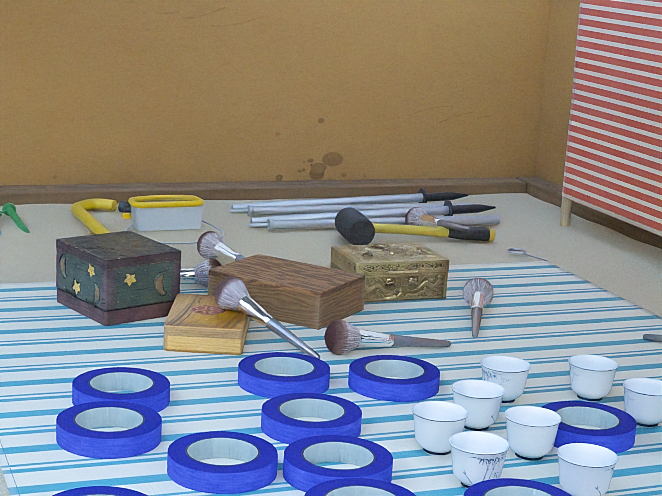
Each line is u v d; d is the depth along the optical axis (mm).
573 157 2775
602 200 2677
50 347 1844
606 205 2664
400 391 1706
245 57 2940
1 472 1433
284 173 3038
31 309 2016
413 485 1453
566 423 1658
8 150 2803
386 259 2167
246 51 2937
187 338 1853
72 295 2010
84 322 1967
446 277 2198
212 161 2970
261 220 2662
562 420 1653
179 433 1563
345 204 2862
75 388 1621
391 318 2077
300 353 1882
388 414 1664
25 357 1796
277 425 1553
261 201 2921
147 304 1990
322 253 2481
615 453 1441
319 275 2081
